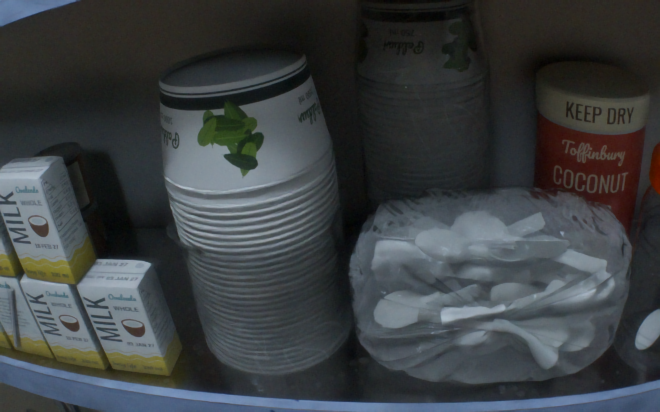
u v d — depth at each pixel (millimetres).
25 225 462
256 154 422
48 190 446
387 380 501
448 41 476
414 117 504
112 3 651
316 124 455
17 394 1150
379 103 516
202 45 664
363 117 548
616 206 521
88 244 506
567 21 580
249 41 654
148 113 721
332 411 477
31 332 542
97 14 660
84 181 675
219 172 424
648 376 436
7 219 464
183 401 505
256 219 440
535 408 443
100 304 494
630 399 427
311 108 449
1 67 718
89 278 495
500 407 451
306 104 442
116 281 487
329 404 483
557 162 532
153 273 511
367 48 509
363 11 507
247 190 427
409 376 502
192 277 498
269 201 436
